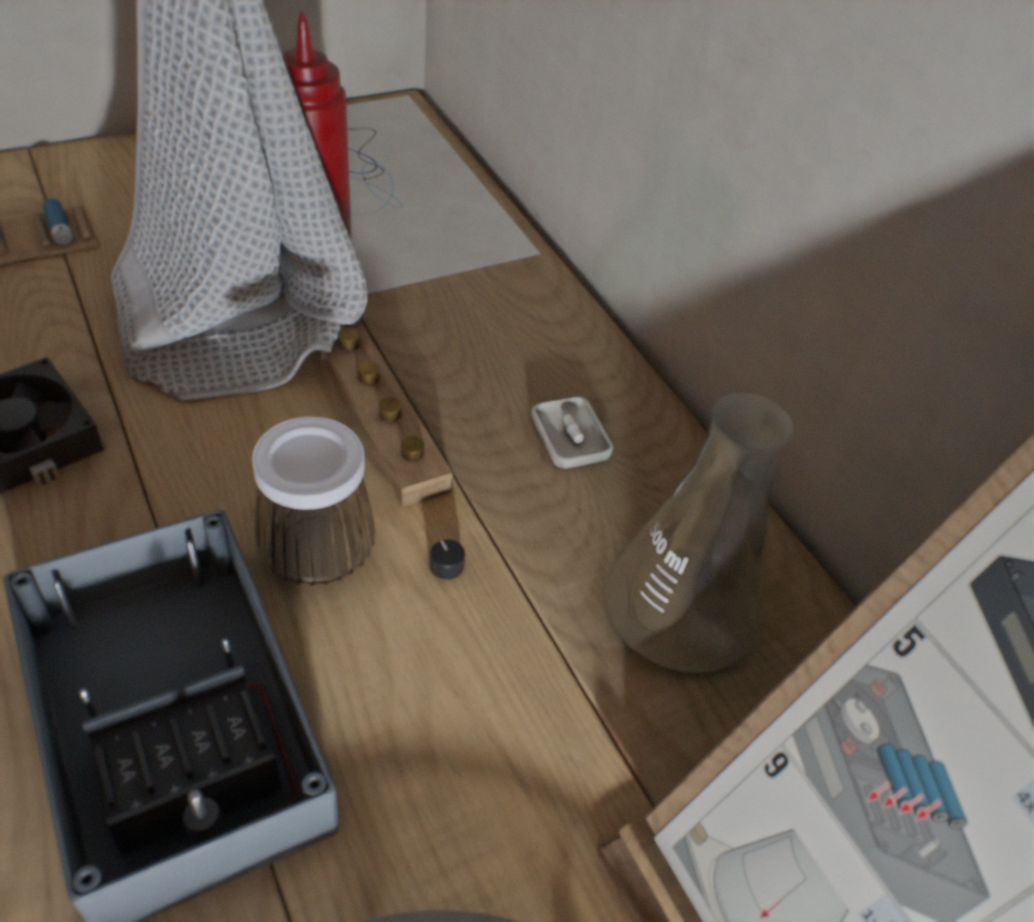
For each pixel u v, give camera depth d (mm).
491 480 676
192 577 592
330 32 962
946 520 399
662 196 715
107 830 486
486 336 779
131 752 489
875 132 523
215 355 728
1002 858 374
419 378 739
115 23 866
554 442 701
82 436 643
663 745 553
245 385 713
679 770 544
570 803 525
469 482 673
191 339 731
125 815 457
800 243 599
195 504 638
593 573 630
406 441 651
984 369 504
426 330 777
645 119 707
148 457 662
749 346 673
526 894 491
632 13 685
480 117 949
